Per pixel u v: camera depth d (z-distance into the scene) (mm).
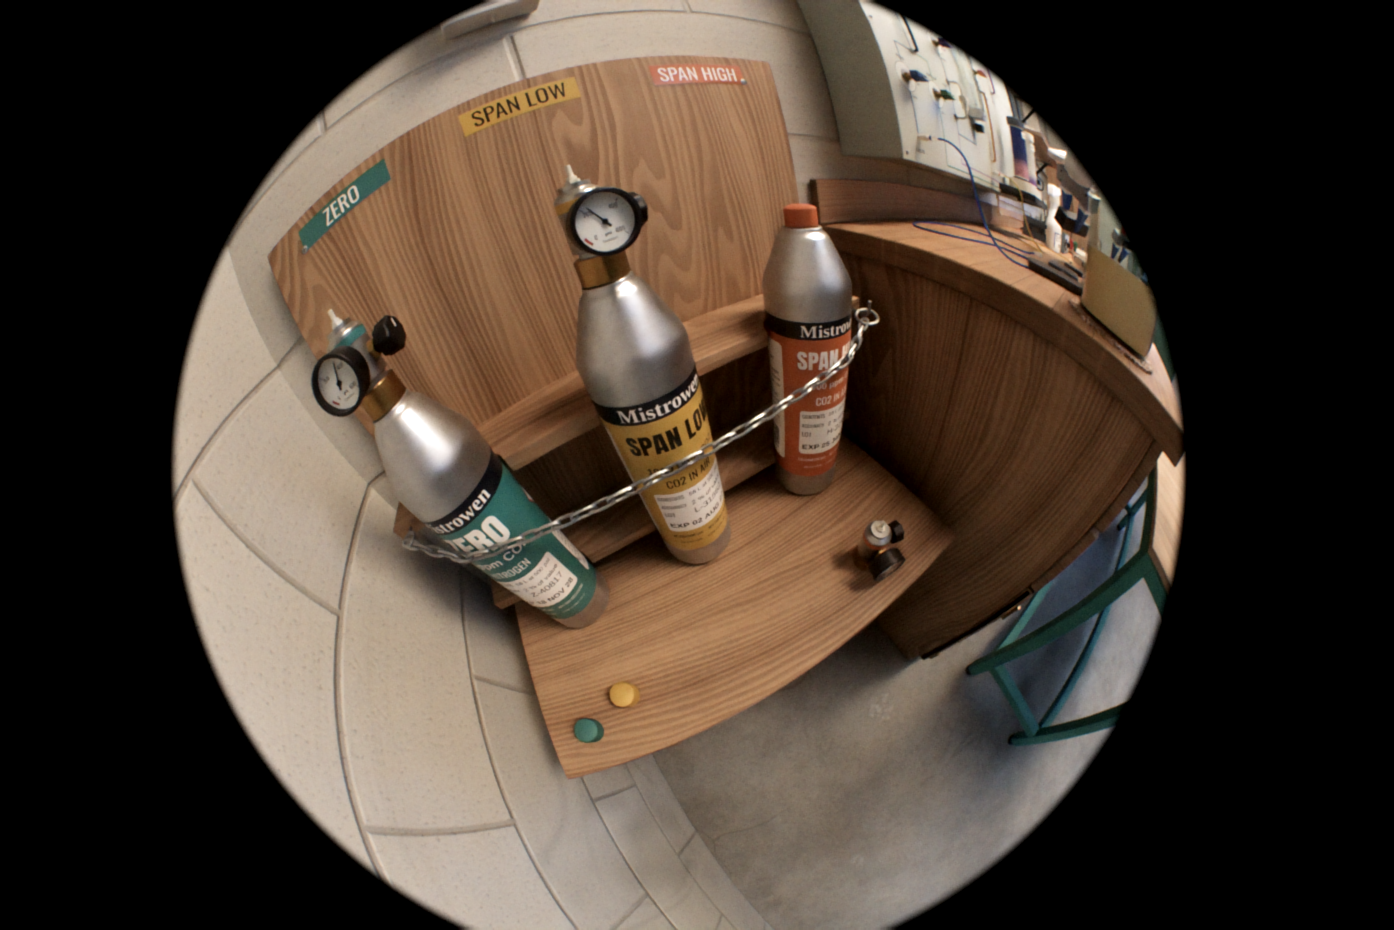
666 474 278
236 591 62
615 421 255
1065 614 261
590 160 210
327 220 110
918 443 423
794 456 406
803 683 717
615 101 171
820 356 291
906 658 667
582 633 395
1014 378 225
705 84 177
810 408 340
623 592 425
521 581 289
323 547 190
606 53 131
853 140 253
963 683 547
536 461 393
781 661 322
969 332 258
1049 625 299
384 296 197
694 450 288
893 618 676
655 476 275
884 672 665
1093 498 150
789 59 166
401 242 176
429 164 141
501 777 232
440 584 373
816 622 341
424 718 202
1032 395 208
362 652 179
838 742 580
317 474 211
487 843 131
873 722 585
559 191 151
